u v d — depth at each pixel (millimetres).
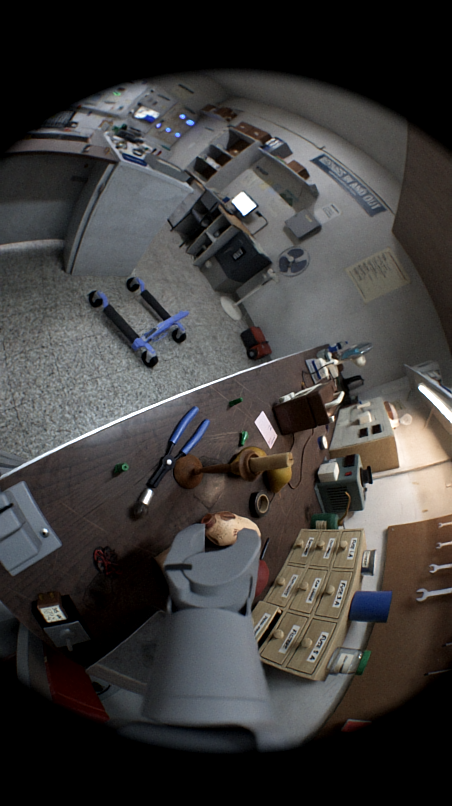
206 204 1539
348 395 1944
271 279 1929
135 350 1188
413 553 308
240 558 134
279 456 196
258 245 1836
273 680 160
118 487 230
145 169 457
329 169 972
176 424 330
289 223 1615
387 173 602
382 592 221
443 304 947
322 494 666
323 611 237
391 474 673
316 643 171
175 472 297
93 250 858
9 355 610
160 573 221
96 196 496
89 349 998
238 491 387
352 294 1672
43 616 69
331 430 1013
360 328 1770
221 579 106
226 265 1981
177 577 104
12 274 577
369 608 202
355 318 1761
